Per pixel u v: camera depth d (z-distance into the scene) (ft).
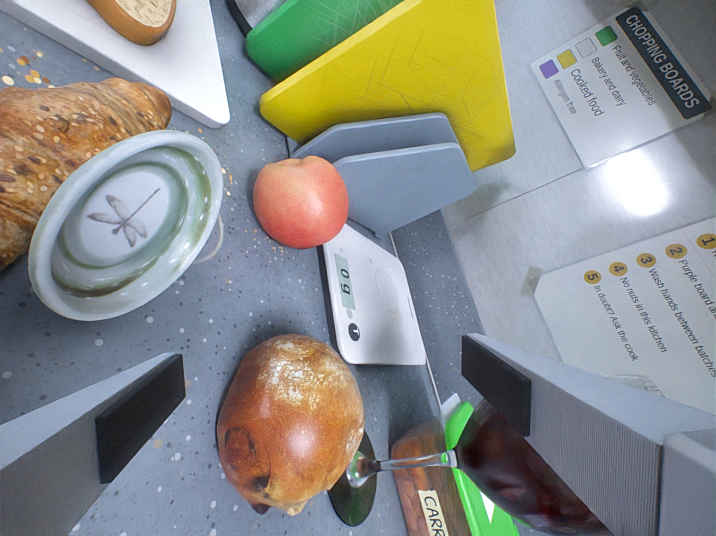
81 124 0.441
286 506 0.556
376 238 1.698
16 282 0.439
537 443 0.222
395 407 1.213
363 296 1.190
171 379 0.273
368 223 1.526
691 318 1.254
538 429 0.220
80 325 0.480
